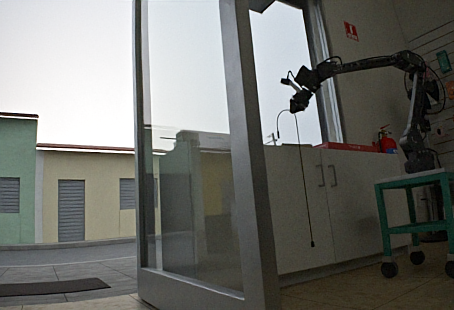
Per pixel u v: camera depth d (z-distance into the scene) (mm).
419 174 1146
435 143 2808
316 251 1349
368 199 1613
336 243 1423
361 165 1642
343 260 1424
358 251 1490
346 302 966
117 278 1839
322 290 1163
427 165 1224
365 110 2388
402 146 1316
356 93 2374
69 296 1355
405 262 1508
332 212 1452
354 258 1465
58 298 1306
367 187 1629
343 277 1357
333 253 1400
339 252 1421
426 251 1733
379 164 1730
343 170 1557
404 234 1727
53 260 4844
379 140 2215
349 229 1488
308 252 1325
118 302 1219
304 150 1444
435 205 2584
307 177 1417
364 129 2327
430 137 2870
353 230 1502
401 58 1348
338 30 2439
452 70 2638
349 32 2516
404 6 3062
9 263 4265
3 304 1135
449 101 2679
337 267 1478
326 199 1450
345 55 2410
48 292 1416
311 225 1366
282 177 1339
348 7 2615
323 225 1404
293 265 1268
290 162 1383
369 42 2660
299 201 1360
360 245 1506
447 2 2665
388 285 1102
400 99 2728
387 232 1242
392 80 2726
